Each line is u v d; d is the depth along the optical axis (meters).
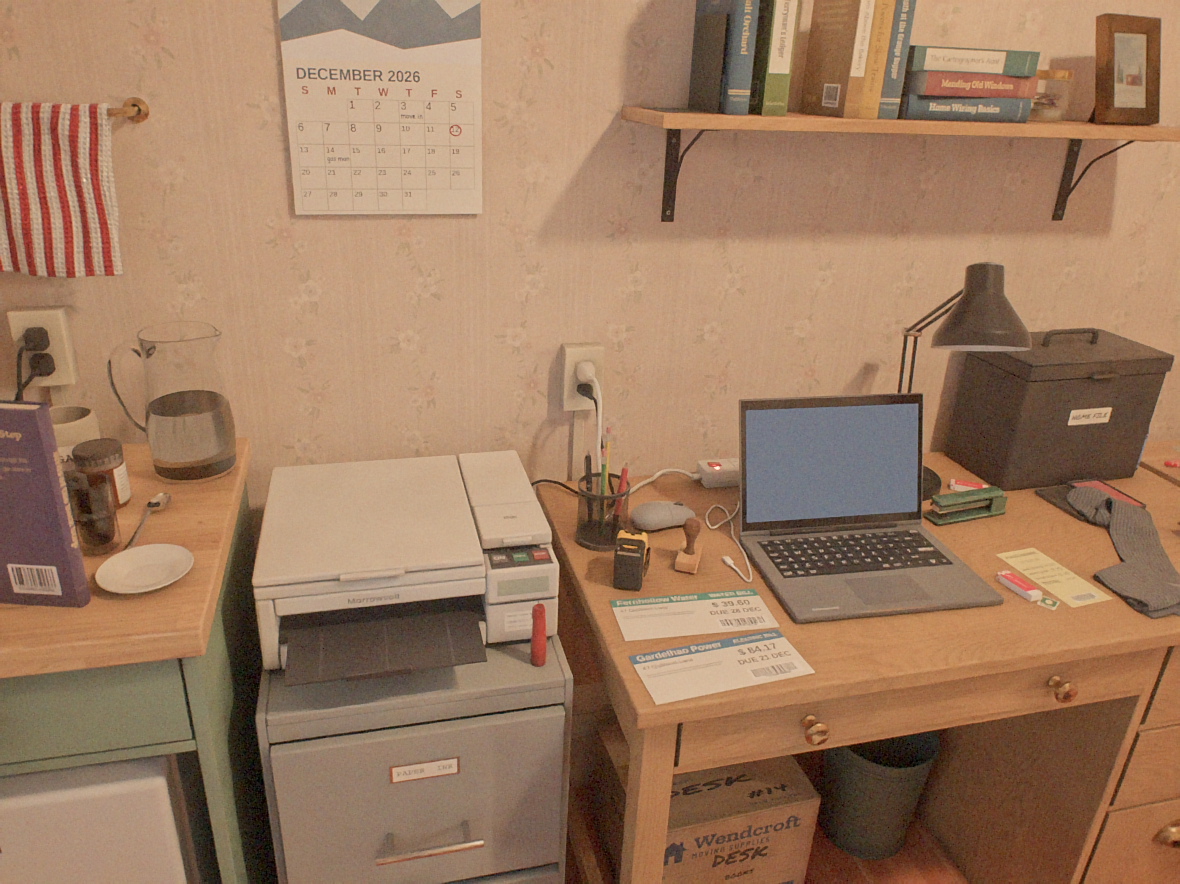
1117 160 1.592
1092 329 1.573
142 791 1.010
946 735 1.705
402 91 1.243
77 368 1.285
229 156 1.230
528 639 1.202
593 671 1.677
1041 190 1.577
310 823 1.097
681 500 1.487
